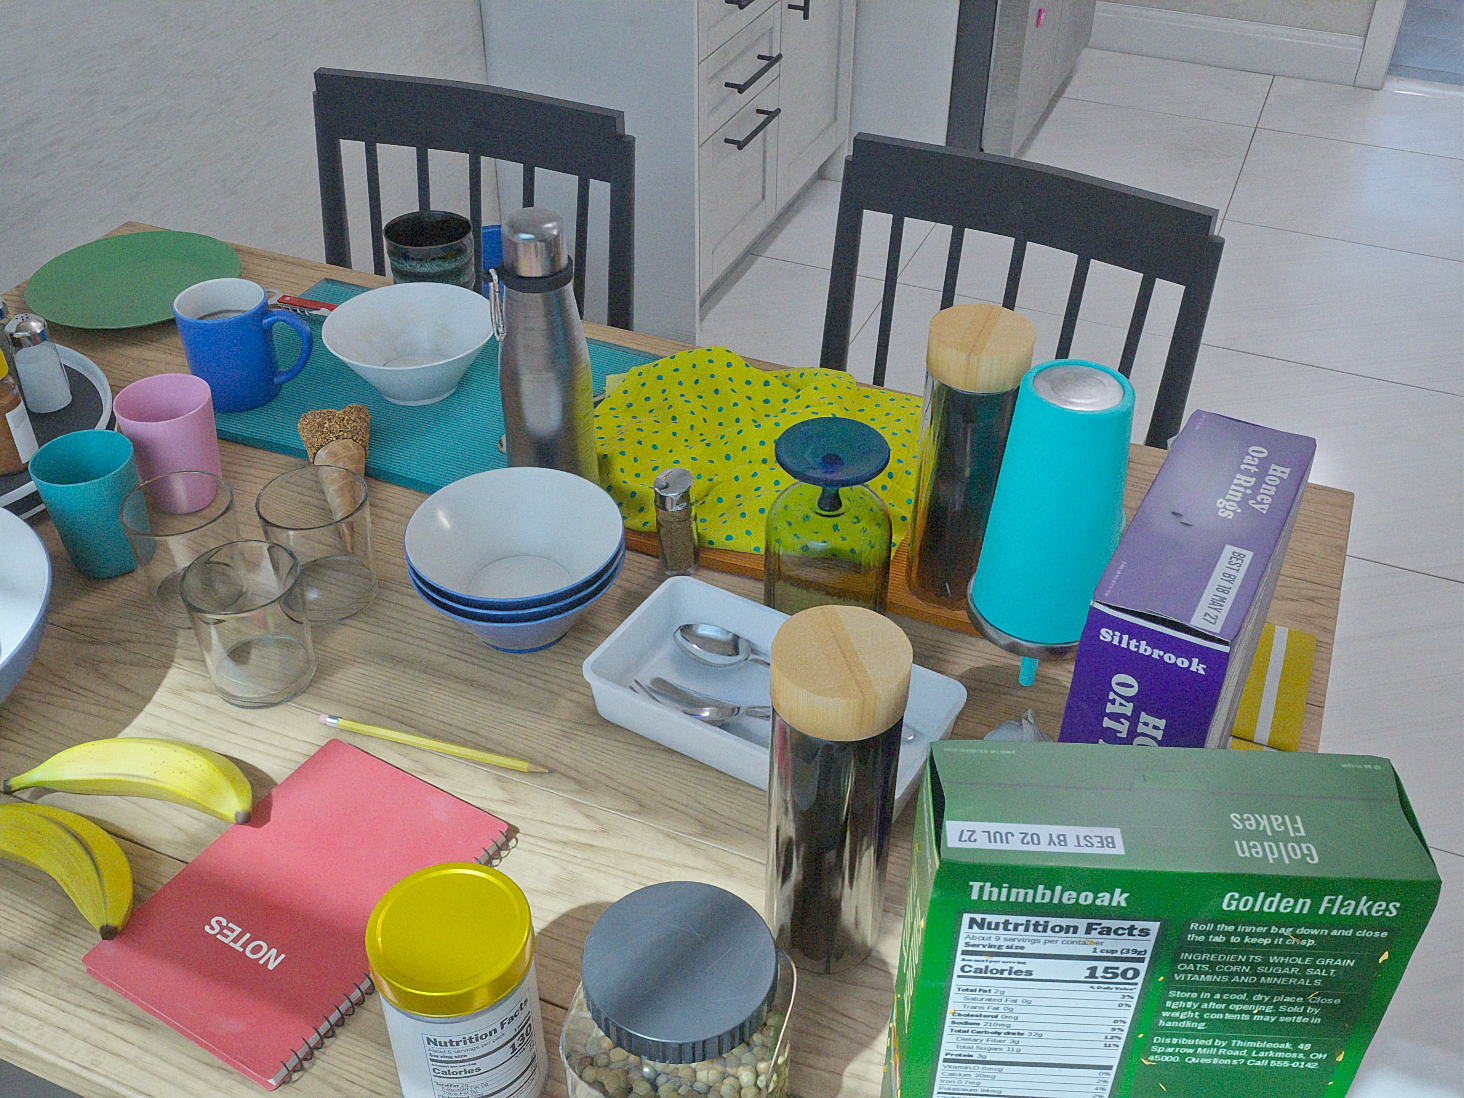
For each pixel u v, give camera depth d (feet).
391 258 4.517
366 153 5.517
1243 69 13.580
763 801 3.121
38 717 3.301
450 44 8.425
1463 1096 5.289
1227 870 1.774
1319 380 9.224
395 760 3.206
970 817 1.840
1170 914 1.820
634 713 3.211
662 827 3.062
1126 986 1.913
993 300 10.014
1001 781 1.894
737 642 3.454
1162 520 2.343
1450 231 10.938
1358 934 1.827
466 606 3.236
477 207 5.462
